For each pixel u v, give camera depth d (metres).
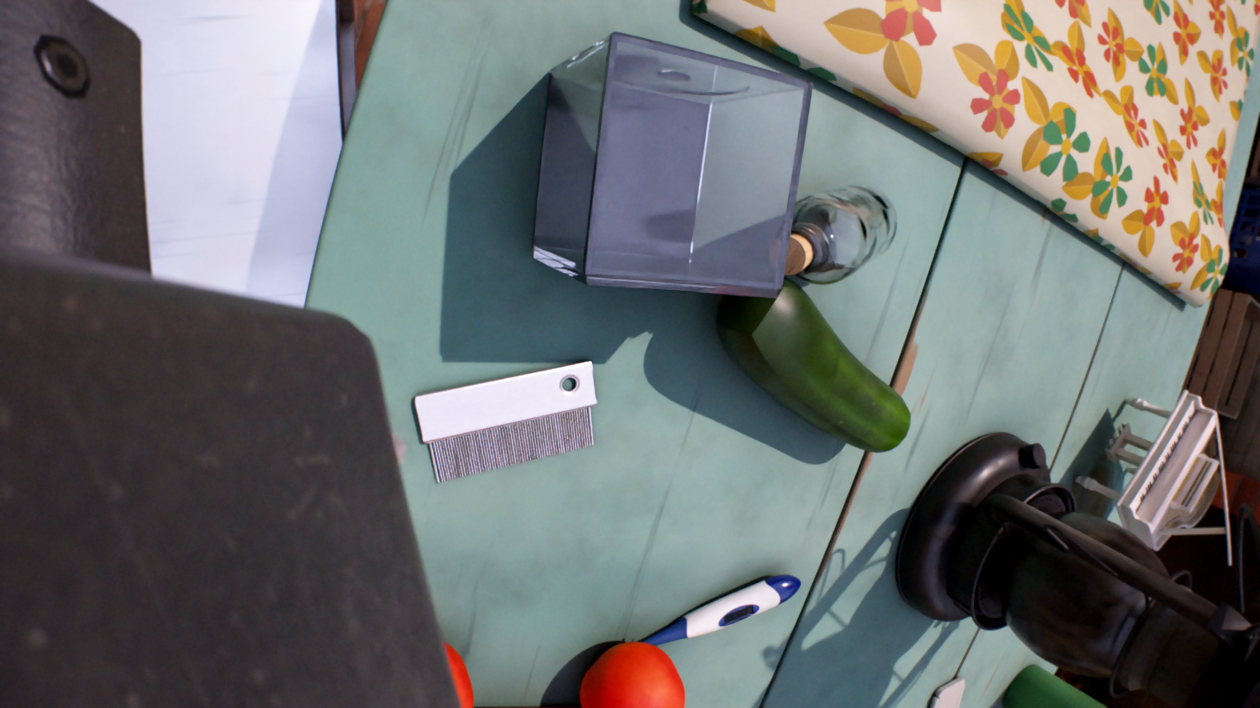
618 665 0.312
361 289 0.240
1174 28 0.419
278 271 0.328
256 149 0.305
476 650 0.308
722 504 0.348
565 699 0.342
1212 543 1.645
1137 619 0.312
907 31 0.283
